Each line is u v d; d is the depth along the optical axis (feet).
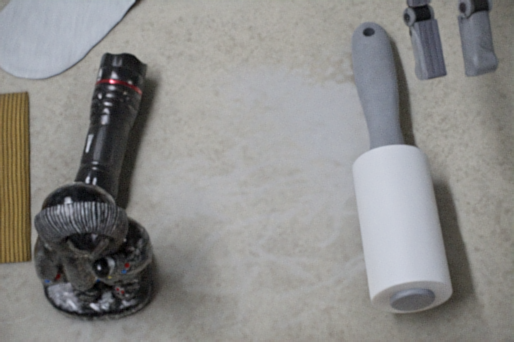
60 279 2.219
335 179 2.513
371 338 2.378
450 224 2.475
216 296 2.413
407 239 2.242
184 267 2.437
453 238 2.462
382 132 2.439
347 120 2.570
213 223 2.476
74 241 1.998
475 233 2.467
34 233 2.467
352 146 2.543
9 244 2.449
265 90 2.597
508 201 2.495
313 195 2.498
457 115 2.575
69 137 2.554
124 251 2.118
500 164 2.529
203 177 2.517
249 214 2.483
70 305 2.354
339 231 2.468
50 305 2.405
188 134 2.557
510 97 2.592
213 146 2.545
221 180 2.512
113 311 2.350
